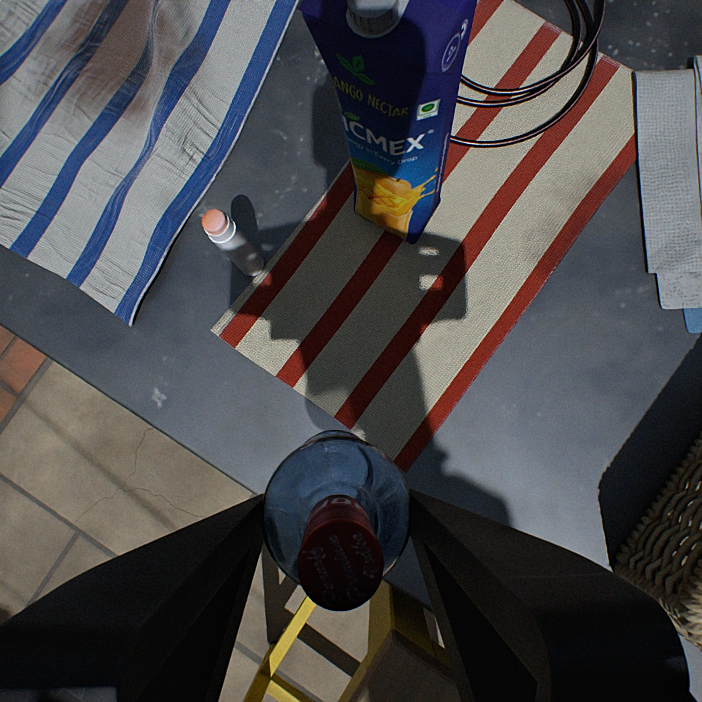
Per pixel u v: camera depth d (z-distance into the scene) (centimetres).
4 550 109.1
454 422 28.3
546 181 30.0
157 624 6.9
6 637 6.2
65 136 31.8
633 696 6.3
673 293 28.6
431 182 22.6
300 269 29.8
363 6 13.4
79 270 30.4
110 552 108.3
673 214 29.1
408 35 13.9
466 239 29.7
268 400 28.9
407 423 28.1
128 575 8.0
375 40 14.1
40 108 32.2
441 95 16.0
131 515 108.9
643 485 27.4
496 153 30.4
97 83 32.3
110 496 109.7
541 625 6.5
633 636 6.4
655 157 29.7
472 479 27.8
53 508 109.9
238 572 11.4
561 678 6.2
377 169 21.4
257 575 106.1
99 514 109.2
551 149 30.3
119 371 29.6
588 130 30.4
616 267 29.2
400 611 28.4
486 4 31.8
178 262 30.4
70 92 32.3
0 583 108.1
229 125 31.4
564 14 31.8
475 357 28.7
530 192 29.9
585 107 30.6
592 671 6.3
